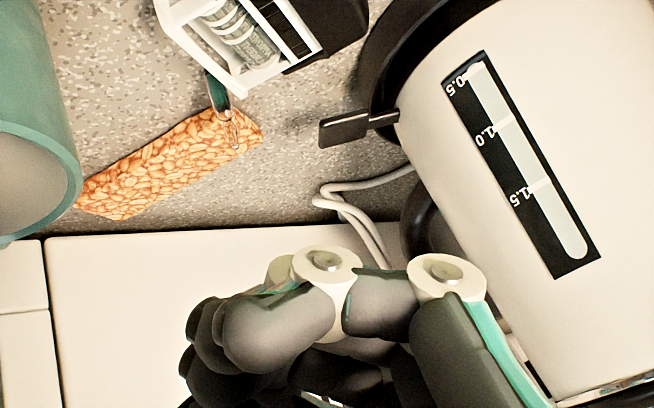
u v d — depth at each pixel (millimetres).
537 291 267
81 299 368
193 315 68
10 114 165
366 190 511
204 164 359
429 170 319
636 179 247
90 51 269
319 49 277
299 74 335
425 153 317
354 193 508
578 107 259
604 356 247
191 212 441
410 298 63
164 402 362
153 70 294
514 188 269
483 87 279
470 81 283
